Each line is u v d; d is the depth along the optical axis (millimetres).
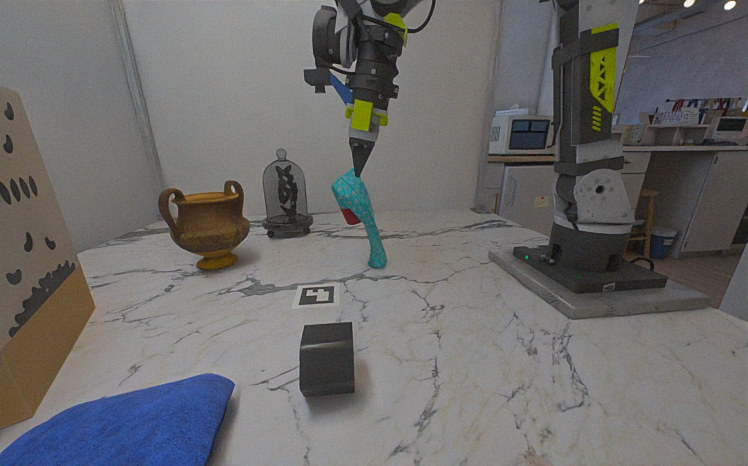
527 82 2088
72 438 171
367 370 263
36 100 495
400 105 831
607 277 375
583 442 198
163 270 480
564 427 208
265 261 516
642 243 2356
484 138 873
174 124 773
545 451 192
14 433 206
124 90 702
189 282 437
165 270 480
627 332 314
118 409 191
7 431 208
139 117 741
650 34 6231
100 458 160
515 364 269
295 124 811
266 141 815
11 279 225
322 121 817
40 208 286
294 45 751
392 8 351
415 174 900
